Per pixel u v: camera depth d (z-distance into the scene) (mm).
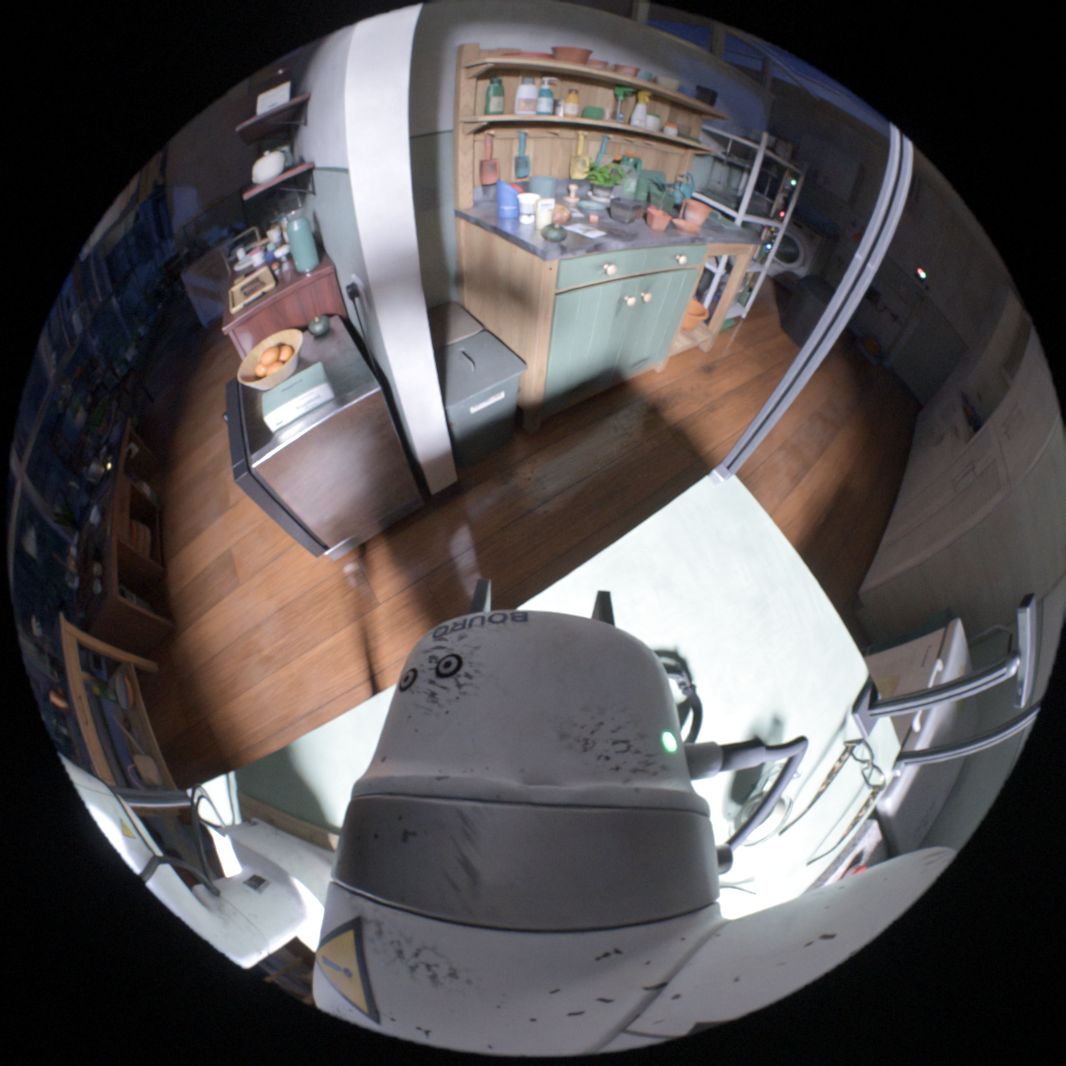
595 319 1174
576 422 1624
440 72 389
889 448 1860
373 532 1292
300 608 1200
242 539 1285
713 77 487
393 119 277
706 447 1628
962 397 1072
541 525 1407
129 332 1678
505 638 83
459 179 851
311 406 777
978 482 621
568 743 61
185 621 1089
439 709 68
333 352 883
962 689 144
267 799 242
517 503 1439
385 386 1042
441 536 1363
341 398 808
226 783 235
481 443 1417
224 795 226
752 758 76
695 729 300
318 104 232
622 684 76
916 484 1348
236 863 133
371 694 1105
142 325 1824
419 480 1385
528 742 60
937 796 224
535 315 1047
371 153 326
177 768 757
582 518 1430
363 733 298
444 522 1387
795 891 197
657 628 363
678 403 1731
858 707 312
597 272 979
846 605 1335
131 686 694
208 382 1694
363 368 854
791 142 1343
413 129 608
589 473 1517
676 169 1185
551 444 1564
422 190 871
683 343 1738
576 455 1549
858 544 1481
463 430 1272
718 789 289
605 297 1100
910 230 1008
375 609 1231
